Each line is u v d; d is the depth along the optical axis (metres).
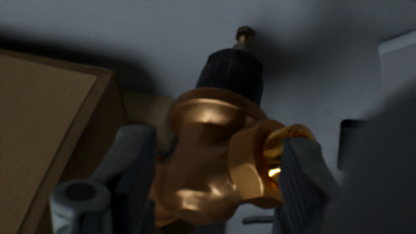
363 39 0.305
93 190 0.103
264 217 0.505
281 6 0.294
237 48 0.282
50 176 0.246
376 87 0.336
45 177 0.245
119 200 0.107
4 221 0.217
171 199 0.206
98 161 0.302
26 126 0.266
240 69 0.261
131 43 0.335
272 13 0.299
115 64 0.354
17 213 0.223
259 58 0.329
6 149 0.251
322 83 0.340
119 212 0.108
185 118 0.234
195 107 0.232
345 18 0.295
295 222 0.127
